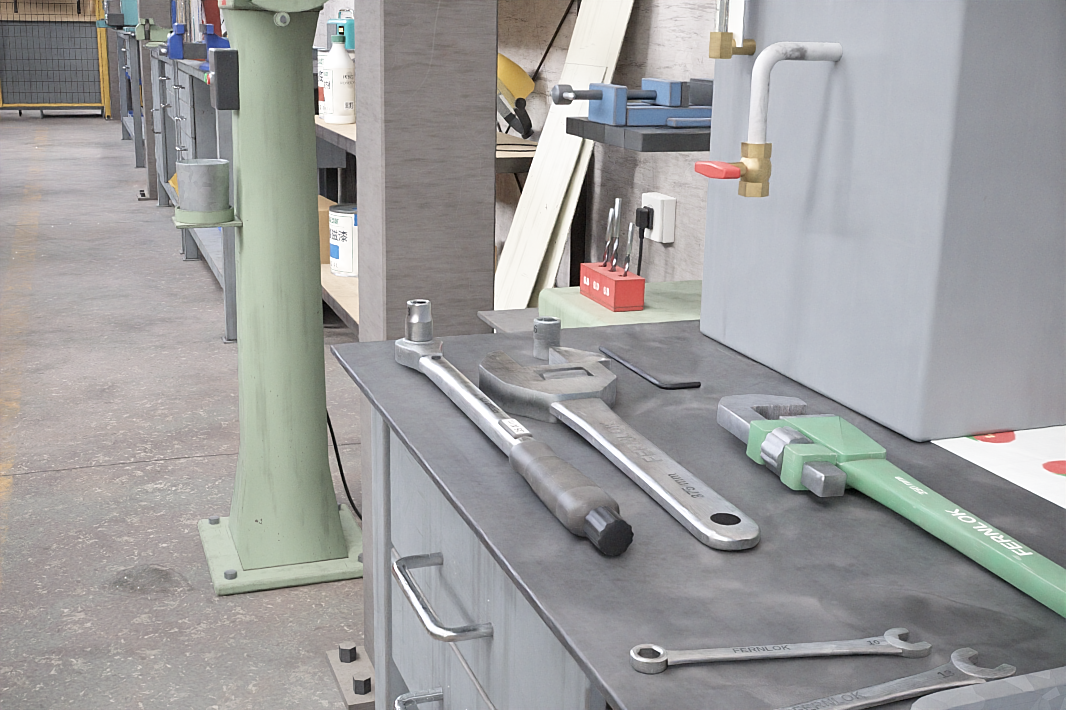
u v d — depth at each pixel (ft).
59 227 19.194
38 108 38.052
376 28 5.315
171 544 7.868
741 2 3.424
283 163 6.982
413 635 3.457
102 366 11.760
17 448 9.518
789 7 3.312
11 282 15.276
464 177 5.538
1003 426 3.017
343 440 9.865
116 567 7.524
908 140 2.882
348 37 14.834
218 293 14.914
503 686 2.700
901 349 2.963
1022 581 2.153
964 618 2.079
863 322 3.100
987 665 1.926
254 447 7.308
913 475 2.739
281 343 7.218
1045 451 2.901
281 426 7.334
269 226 7.037
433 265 5.591
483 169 5.559
